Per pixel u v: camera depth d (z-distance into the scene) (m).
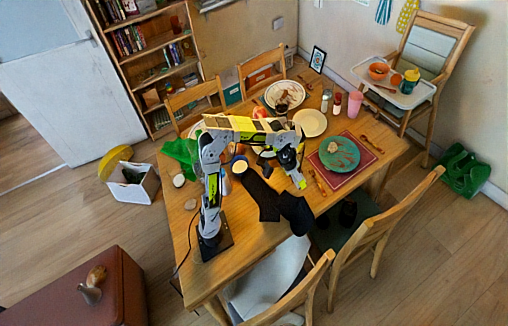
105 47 2.159
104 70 2.077
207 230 0.832
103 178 2.267
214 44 2.660
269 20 2.847
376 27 2.019
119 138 2.490
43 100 2.043
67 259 1.834
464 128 1.645
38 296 1.262
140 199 2.036
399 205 0.766
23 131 3.110
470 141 1.638
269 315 0.634
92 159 2.514
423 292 1.354
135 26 2.015
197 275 0.845
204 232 0.831
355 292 1.402
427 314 1.290
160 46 2.117
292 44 3.202
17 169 2.629
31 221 2.130
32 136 3.005
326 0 2.465
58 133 2.240
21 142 2.954
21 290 1.735
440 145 1.836
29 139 2.971
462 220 1.569
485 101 1.490
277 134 0.717
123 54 2.081
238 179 1.090
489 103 1.476
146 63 2.374
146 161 2.397
